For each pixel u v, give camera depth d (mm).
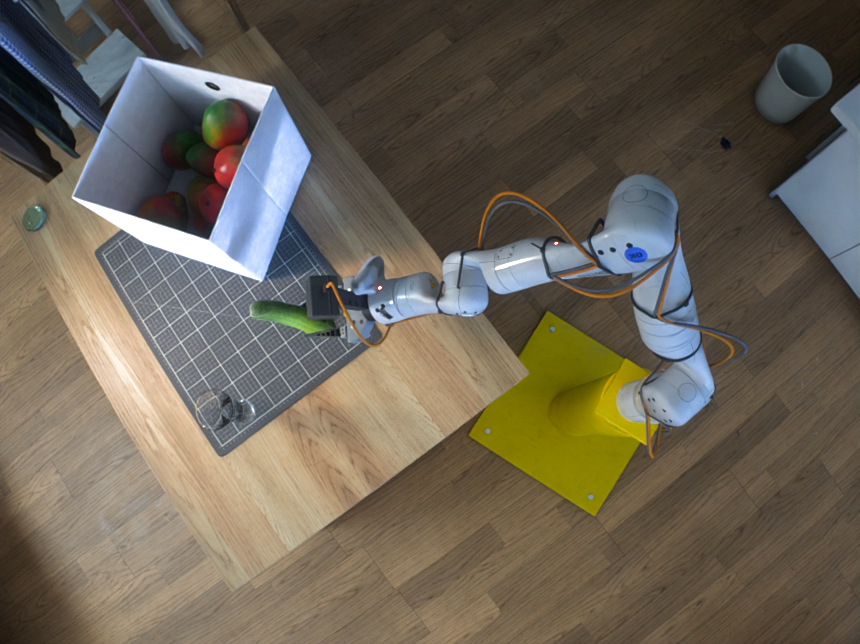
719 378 2229
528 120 2435
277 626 2169
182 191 1491
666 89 2427
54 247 1497
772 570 2099
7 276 2460
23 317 2424
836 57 2416
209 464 1385
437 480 2228
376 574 2184
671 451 2197
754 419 2196
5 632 2207
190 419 1404
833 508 2120
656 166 2375
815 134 2363
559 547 2165
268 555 1344
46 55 1475
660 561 2134
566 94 2445
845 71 2404
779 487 2149
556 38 2490
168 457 1392
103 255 1480
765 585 2092
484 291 1009
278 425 1391
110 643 2184
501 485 2213
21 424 2348
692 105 2410
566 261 852
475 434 2235
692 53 2449
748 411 2202
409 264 1435
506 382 1379
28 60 1213
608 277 2314
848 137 1745
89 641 2188
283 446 1383
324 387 1400
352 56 2526
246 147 1157
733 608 2086
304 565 2202
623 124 2411
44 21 1218
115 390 1426
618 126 2411
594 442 2207
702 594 2103
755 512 2140
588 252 819
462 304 998
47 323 2412
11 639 2201
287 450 1381
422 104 2471
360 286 1058
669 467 2188
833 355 2215
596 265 820
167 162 1405
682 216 2337
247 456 1383
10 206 2514
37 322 2416
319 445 1379
